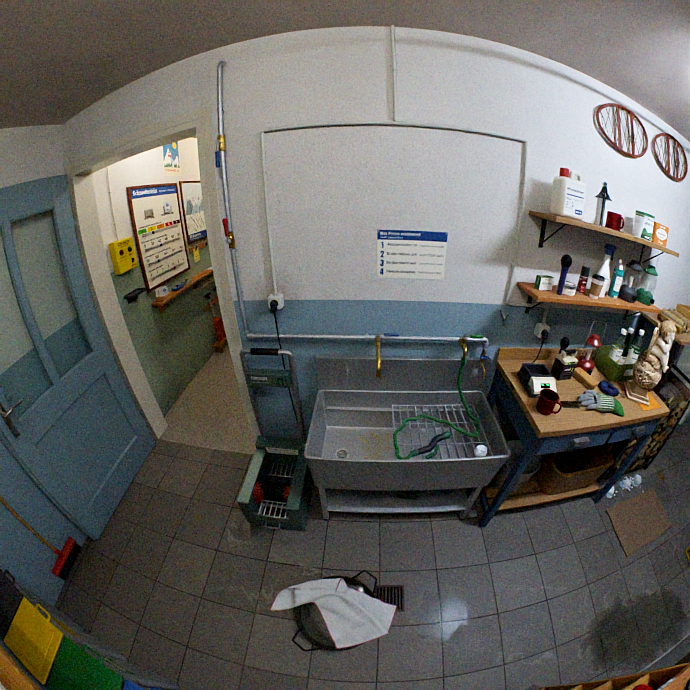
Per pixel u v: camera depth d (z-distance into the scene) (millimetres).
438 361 1382
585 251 1063
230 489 1639
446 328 1329
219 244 1202
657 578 616
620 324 1214
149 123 916
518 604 905
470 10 494
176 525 1363
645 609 500
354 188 1060
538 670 531
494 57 711
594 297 1008
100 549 1082
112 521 1280
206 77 826
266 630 904
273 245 1197
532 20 430
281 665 747
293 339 1420
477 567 1147
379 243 1162
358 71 819
